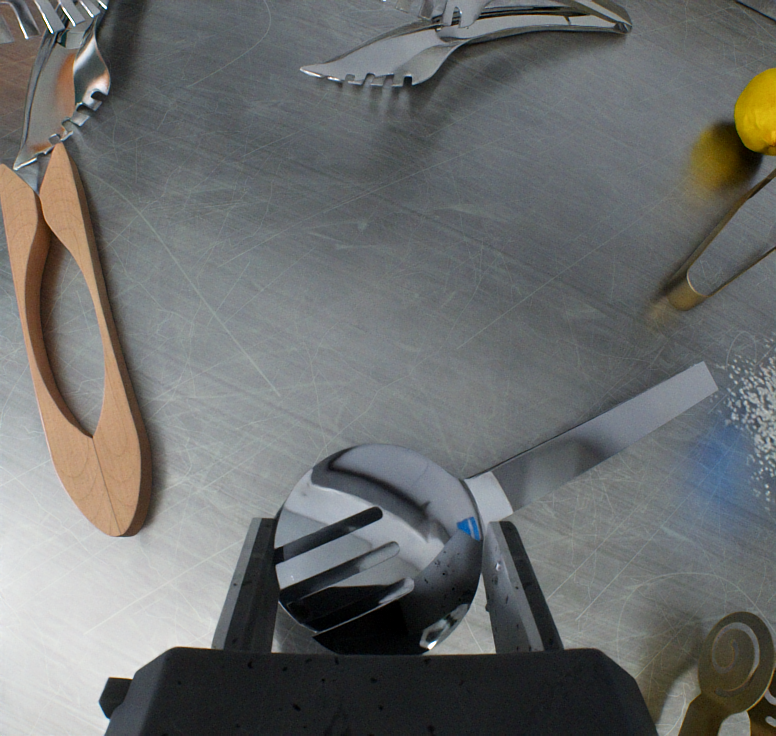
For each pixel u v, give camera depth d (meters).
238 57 0.286
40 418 0.217
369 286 0.254
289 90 0.283
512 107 0.301
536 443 0.244
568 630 0.222
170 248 0.247
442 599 0.156
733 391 0.267
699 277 0.285
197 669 0.096
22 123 0.257
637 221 0.290
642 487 0.245
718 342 0.275
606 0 0.322
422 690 0.095
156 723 0.085
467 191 0.278
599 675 0.097
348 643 0.145
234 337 0.239
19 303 0.213
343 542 0.151
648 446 0.251
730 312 0.282
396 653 0.149
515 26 0.319
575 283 0.271
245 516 0.218
